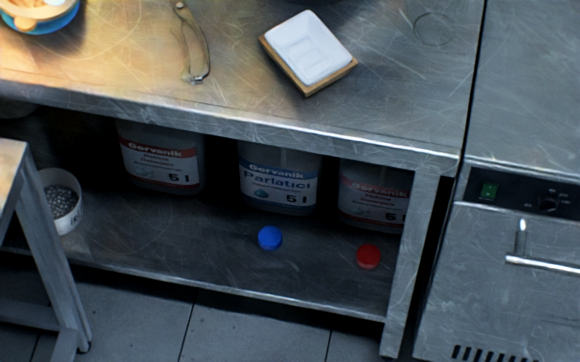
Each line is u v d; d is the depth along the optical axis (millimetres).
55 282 2188
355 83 1784
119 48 1812
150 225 2397
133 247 2371
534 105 1792
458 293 2123
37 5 1831
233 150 2491
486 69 1825
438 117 1755
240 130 1762
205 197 2432
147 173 2374
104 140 2499
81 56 1803
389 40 1826
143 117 1785
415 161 1738
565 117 1782
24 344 2504
